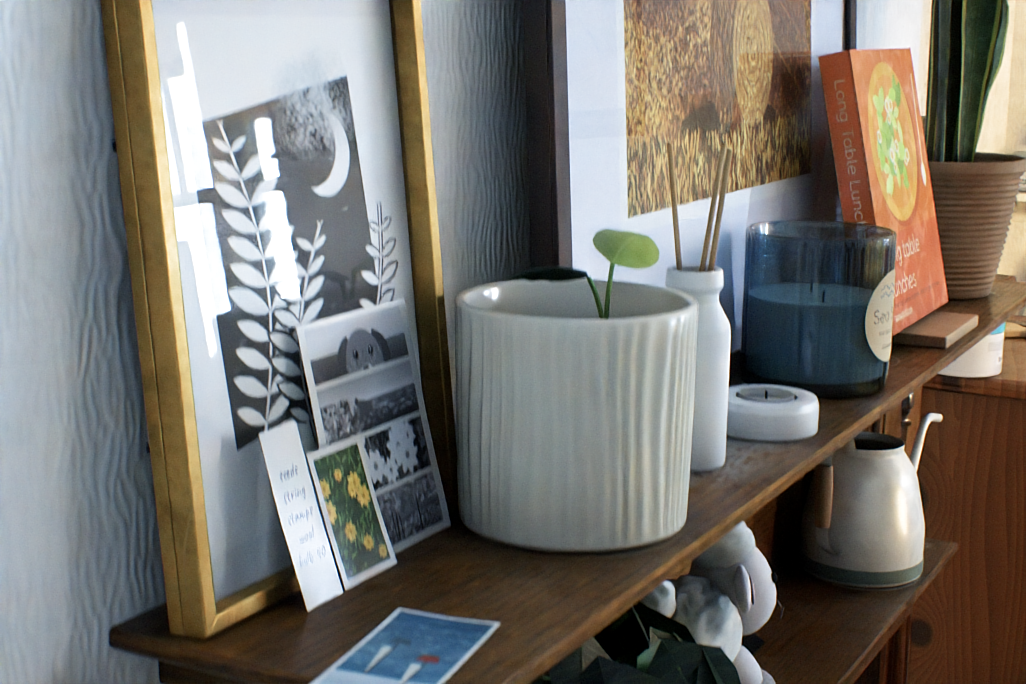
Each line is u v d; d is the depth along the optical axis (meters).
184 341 0.699
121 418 0.723
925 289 1.456
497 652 0.708
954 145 1.646
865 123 1.345
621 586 0.793
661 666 0.929
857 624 1.433
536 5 0.952
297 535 0.760
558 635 0.729
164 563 0.719
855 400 1.189
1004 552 2.002
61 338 0.684
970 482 2.007
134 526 0.739
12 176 0.650
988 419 1.983
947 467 2.018
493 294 0.916
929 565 1.591
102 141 0.694
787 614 1.455
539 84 0.960
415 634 0.726
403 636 0.723
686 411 0.862
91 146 0.688
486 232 1.005
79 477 0.703
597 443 0.825
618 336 0.813
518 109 1.026
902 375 1.275
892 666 1.679
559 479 0.829
